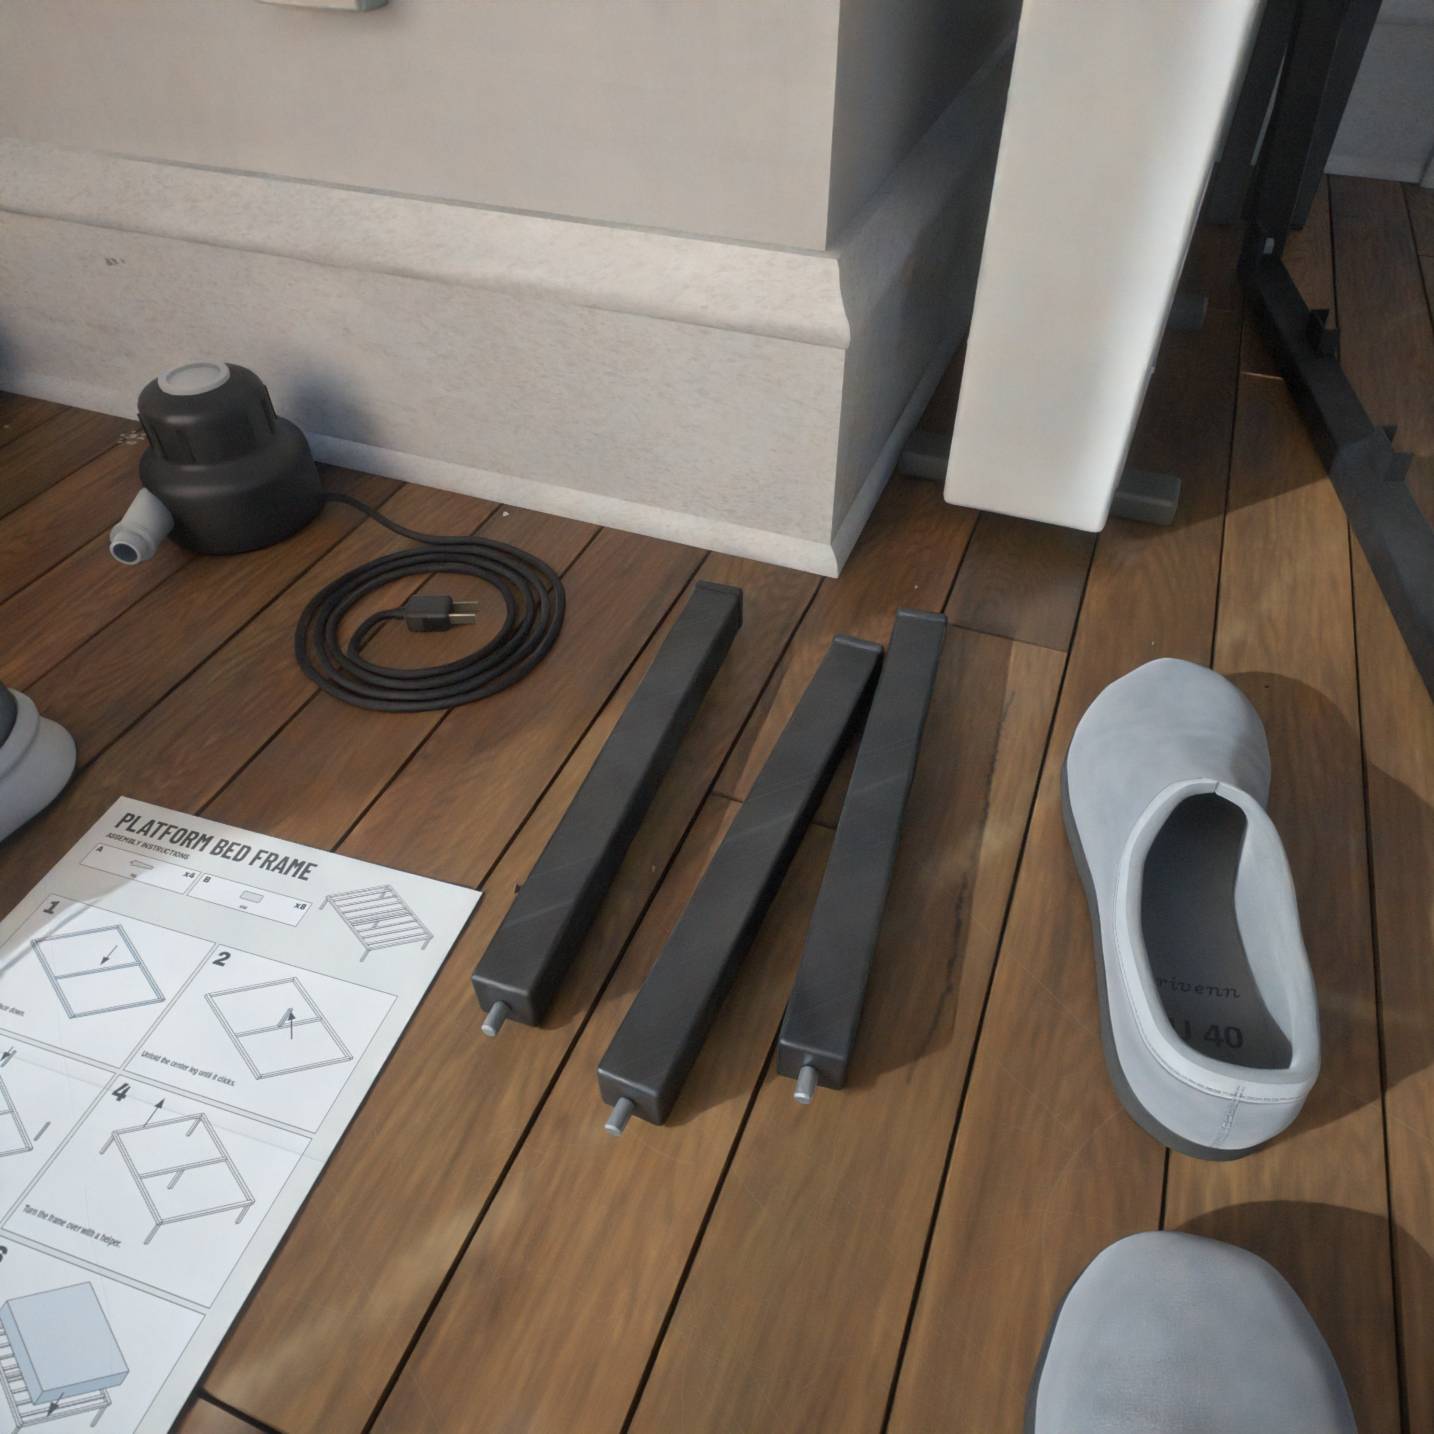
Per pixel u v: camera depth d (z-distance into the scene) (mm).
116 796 568
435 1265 397
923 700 574
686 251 610
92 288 794
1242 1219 407
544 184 628
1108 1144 428
